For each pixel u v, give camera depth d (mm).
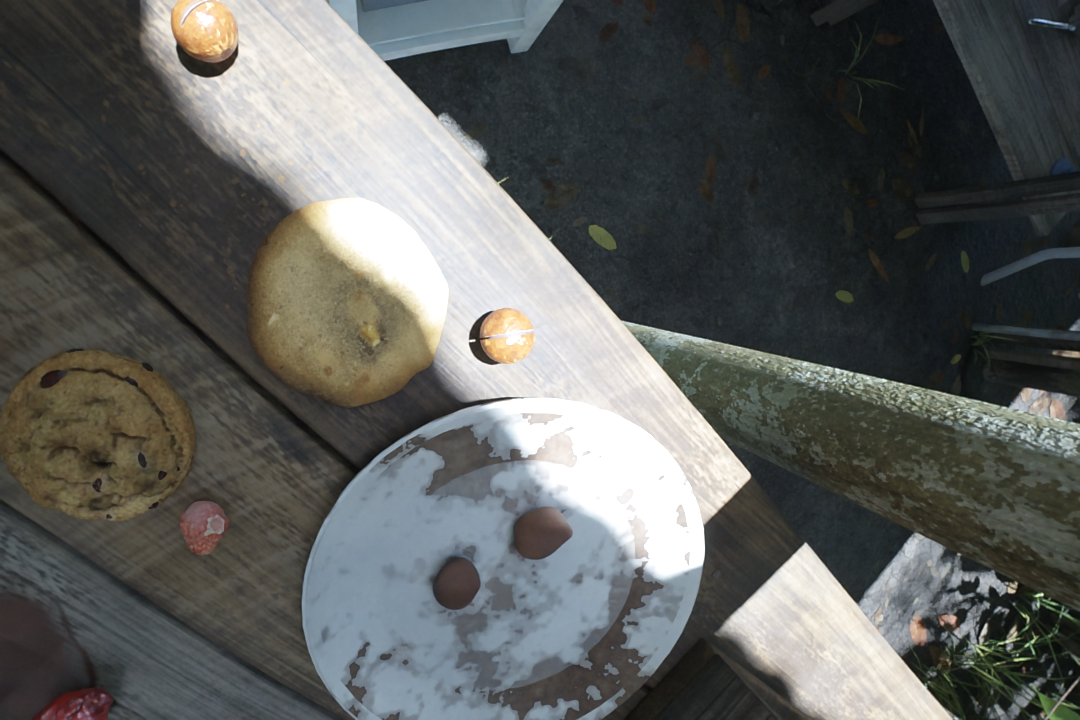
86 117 189
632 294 1202
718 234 1235
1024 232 1554
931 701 405
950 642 1748
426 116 224
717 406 405
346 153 218
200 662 236
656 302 1221
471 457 248
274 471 232
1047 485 188
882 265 1398
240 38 199
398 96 220
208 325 214
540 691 282
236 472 227
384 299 220
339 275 214
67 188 191
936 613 1730
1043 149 1146
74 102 187
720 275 1256
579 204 1136
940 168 1408
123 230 199
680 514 275
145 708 232
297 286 209
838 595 345
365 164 221
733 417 385
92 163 192
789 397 336
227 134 204
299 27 204
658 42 1122
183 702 236
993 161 1465
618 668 288
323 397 225
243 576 235
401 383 231
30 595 210
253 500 231
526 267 247
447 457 243
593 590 281
